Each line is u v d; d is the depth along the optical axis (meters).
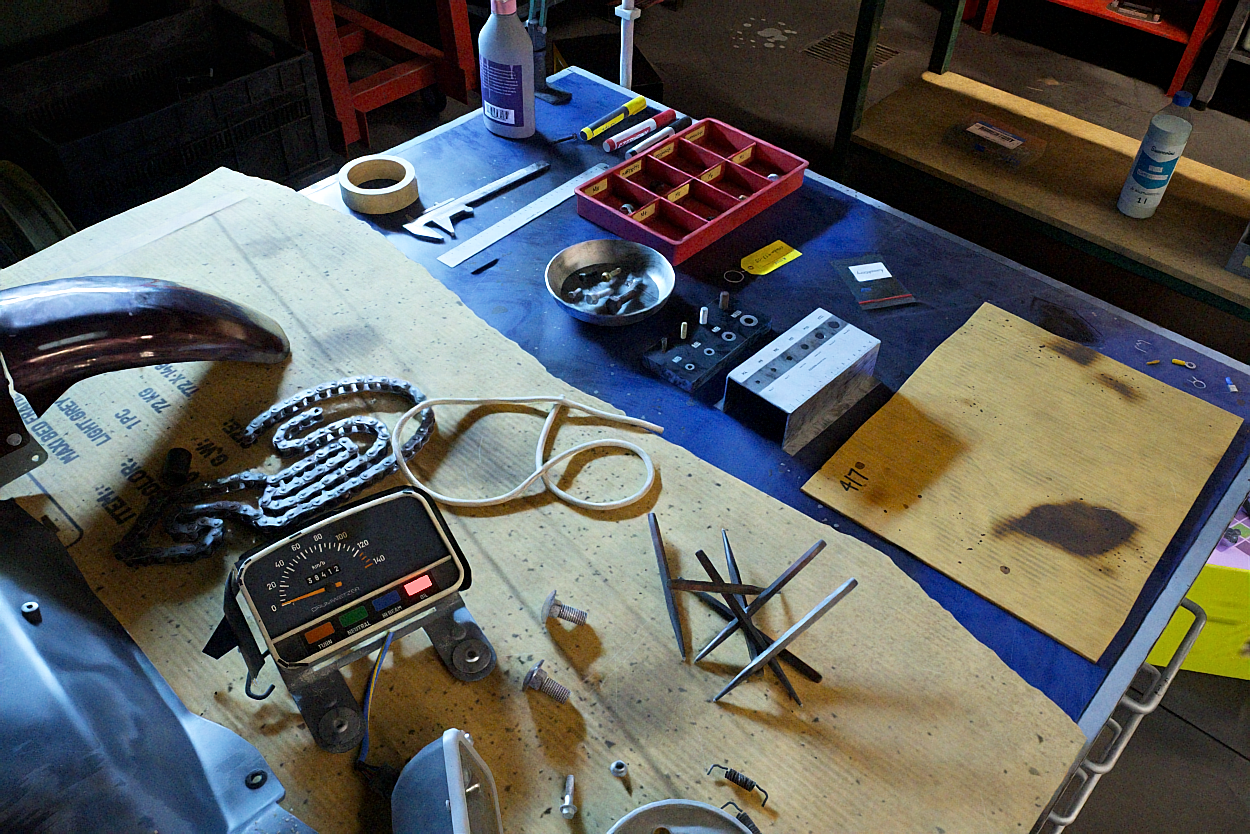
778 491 1.019
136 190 2.205
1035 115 2.567
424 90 2.978
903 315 1.226
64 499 0.969
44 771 0.671
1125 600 0.932
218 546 0.929
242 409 1.062
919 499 1.012
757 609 0.873
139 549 0.912
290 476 0.979
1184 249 2.166
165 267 1.229
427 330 1.160
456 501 0.973
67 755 0.680
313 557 0.835
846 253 1.313
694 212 1.362
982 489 1.024
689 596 0.911
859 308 1.233
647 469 1.019
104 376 1.091
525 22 1.535
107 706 0.738
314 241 1.276
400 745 0.802
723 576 0.928
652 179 1.417
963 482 1.030
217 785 0.757
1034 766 0.806
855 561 0.945
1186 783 1.589
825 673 0.859
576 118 1.540
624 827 0.731
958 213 2.714
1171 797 1.572
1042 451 1.064
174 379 1.091
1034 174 2.365
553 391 1.095
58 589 0.866
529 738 0.810
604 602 0.904
